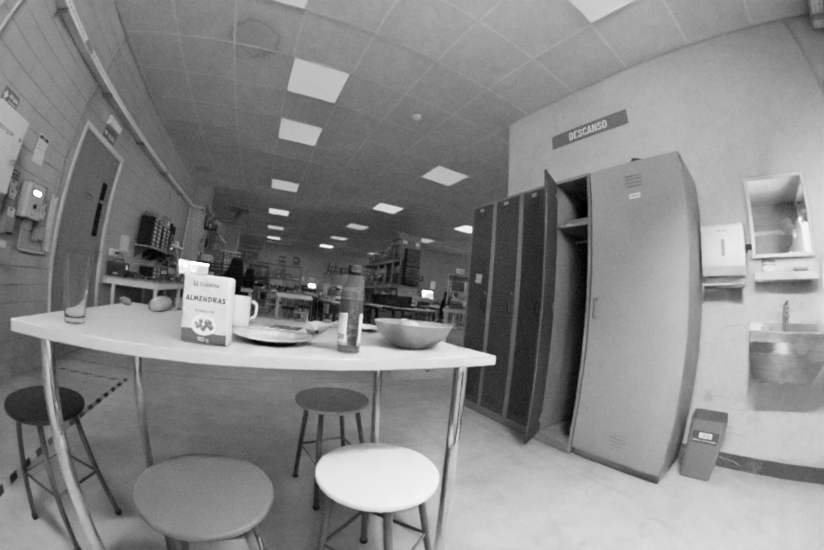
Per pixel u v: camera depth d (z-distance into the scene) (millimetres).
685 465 1111
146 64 1629
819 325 733
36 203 767
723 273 1226
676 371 1139
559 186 1947
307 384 2555
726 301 1268
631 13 1291
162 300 757
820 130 638
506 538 861
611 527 845
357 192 5849
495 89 2530
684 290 1161
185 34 1472
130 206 2477
